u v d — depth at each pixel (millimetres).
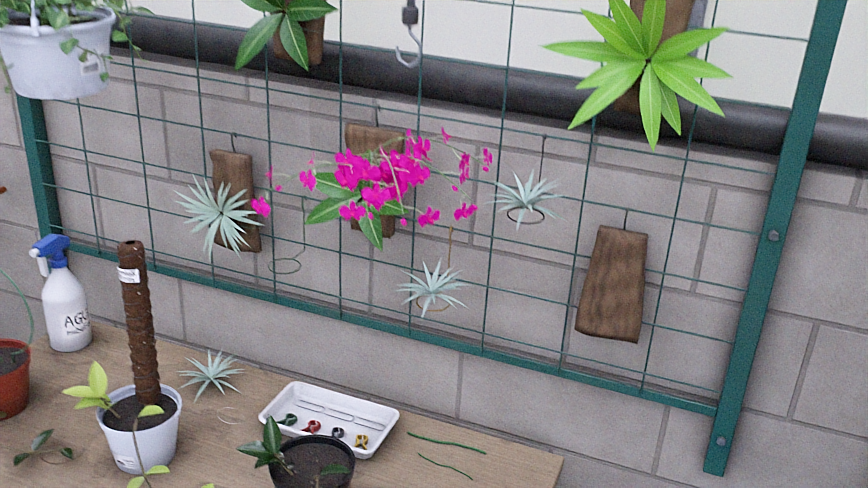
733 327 1410
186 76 1620
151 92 1667
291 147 1596
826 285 1325
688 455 1542
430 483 1470
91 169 1810
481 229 1514
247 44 1379
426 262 1586
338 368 1775
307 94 1492
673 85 1151
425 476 1486
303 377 1823
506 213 1483
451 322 1620
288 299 1707
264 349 1833
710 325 1424
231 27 1569
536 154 1418
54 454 1487
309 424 1575
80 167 1820
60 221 1904
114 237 1866
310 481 1321
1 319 2132
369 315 1688
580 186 1411
